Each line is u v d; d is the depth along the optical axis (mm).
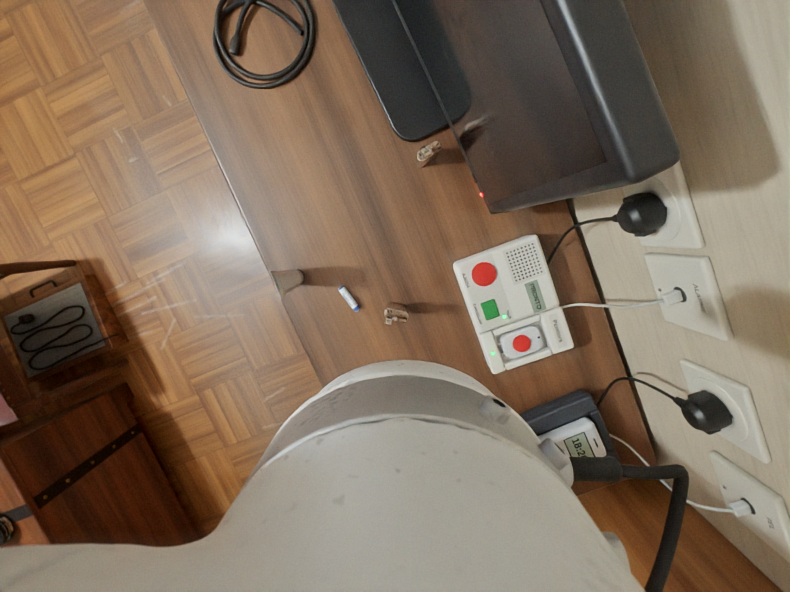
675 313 394
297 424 78
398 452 56
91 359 1434
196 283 1373
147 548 51
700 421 379
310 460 59
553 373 566
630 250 445
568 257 540
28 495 998
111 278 1384
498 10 224
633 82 175
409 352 571
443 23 319
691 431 473
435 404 72
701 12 252
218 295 1376
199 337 1403
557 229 535
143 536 1261
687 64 277
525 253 508
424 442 58
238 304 1378
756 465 380
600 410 572
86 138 1313
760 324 306
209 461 1477
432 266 550
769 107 235
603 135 186
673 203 334
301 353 1396
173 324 1400
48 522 1023
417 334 566
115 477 1249
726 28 241
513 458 61
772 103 232
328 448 61
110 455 1260
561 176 247
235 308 1381
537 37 199
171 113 1288
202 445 1468
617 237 461
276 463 65
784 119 229
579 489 592
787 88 221
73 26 1260
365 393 78
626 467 110
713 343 370
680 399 417
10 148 1329
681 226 337
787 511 361
